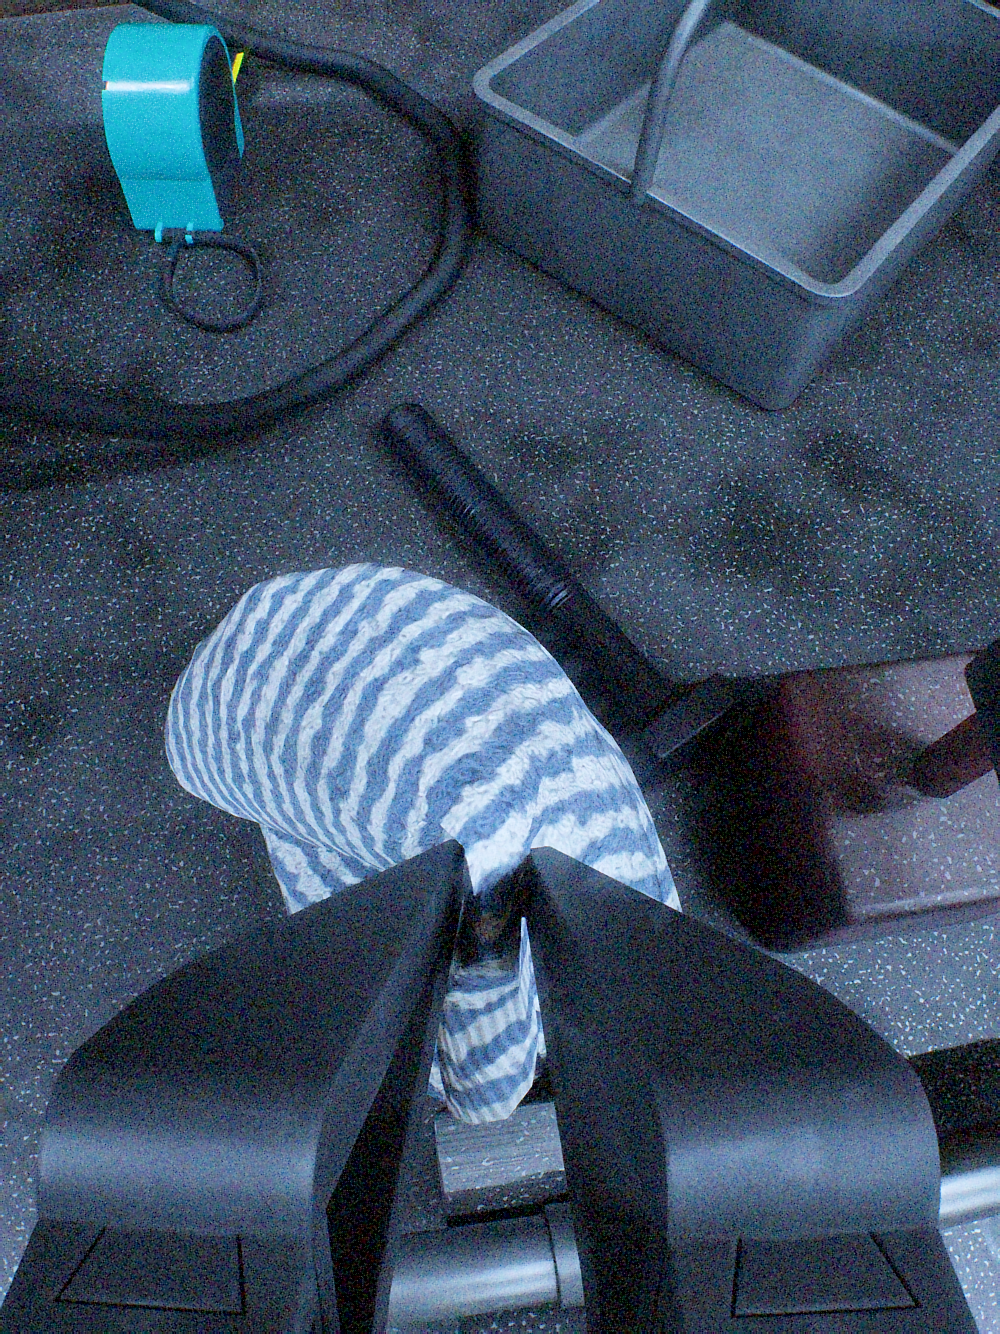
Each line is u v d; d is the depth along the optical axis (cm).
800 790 22.8
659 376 33.3
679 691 28.9
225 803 21.2
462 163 35.4
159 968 25.0
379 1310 9.3
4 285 33.3
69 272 33.7
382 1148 10.3
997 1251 23.4
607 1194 10.0
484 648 15.5
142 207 33.1
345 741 15.3
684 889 26.7
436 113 36.3
